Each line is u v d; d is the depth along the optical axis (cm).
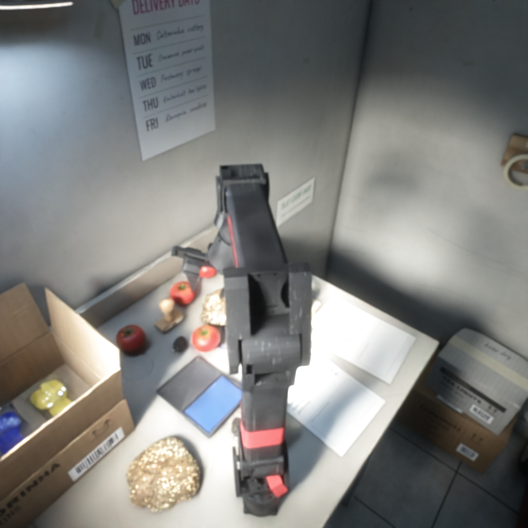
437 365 152.0
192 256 70.2
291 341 42.1
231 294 39.4
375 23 130.0
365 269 183.2
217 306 94.4
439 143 136.2
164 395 80.6
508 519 148.7
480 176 133.0
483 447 152.1
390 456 164.2
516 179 126.5
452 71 123.0
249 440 53.2
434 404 157.1
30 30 59.3
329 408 79.6
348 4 118.5
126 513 65.0
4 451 69.6
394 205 158.3
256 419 50.1
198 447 73.5
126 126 78.8
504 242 138.5
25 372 78.2
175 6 75.5
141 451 72.6
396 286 177.0
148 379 83.5
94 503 65.9
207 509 65.9
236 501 66.9
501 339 157.2
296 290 40.3
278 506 66.5
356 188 165.4
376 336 93.2
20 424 73.1
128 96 76.4
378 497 152.4
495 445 147.9
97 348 68.1
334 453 73.4
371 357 88.8
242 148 109.0
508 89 116.2
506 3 107.9
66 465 64.3
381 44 132.1
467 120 127.2
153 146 85.6
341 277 195.0
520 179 125.7
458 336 156.7
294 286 40.1
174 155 91.5
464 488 155.5
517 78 113.6
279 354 42.0
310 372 85.5
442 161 138.5
